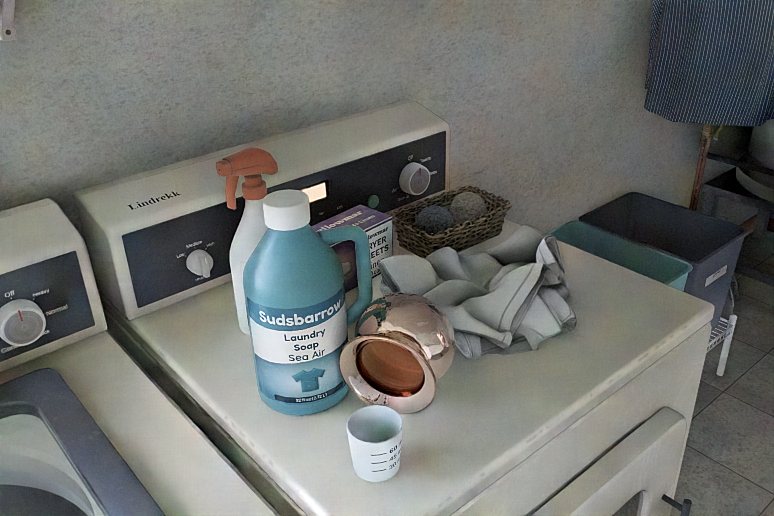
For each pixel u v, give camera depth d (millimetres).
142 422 894
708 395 2299
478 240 1281
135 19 1173
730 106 1956
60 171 1178
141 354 1099
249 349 1023
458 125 1766
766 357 2464
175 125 1282
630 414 1021
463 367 974
